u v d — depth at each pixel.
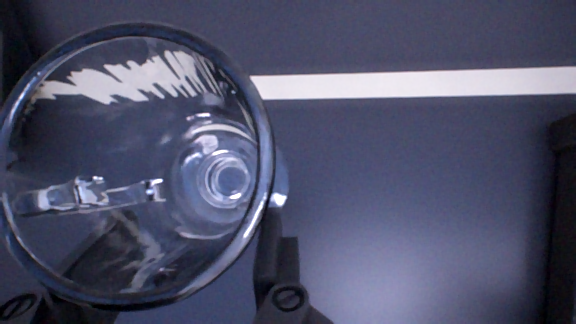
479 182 0.297
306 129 0.326
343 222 0.305
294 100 0.333
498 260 0.283
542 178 0.291
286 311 0.084
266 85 0.340
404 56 0.328
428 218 0.296
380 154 0.312
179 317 0.307
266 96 0.338
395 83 0.324
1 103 0.376
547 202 0.287
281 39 0.348
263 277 0.091
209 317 0.303
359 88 0.327
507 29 0.320
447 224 0.293
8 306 0.092
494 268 0.282
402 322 0.283
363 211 0.304
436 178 0.302
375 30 0.337
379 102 0.322
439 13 0.332
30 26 0.391
